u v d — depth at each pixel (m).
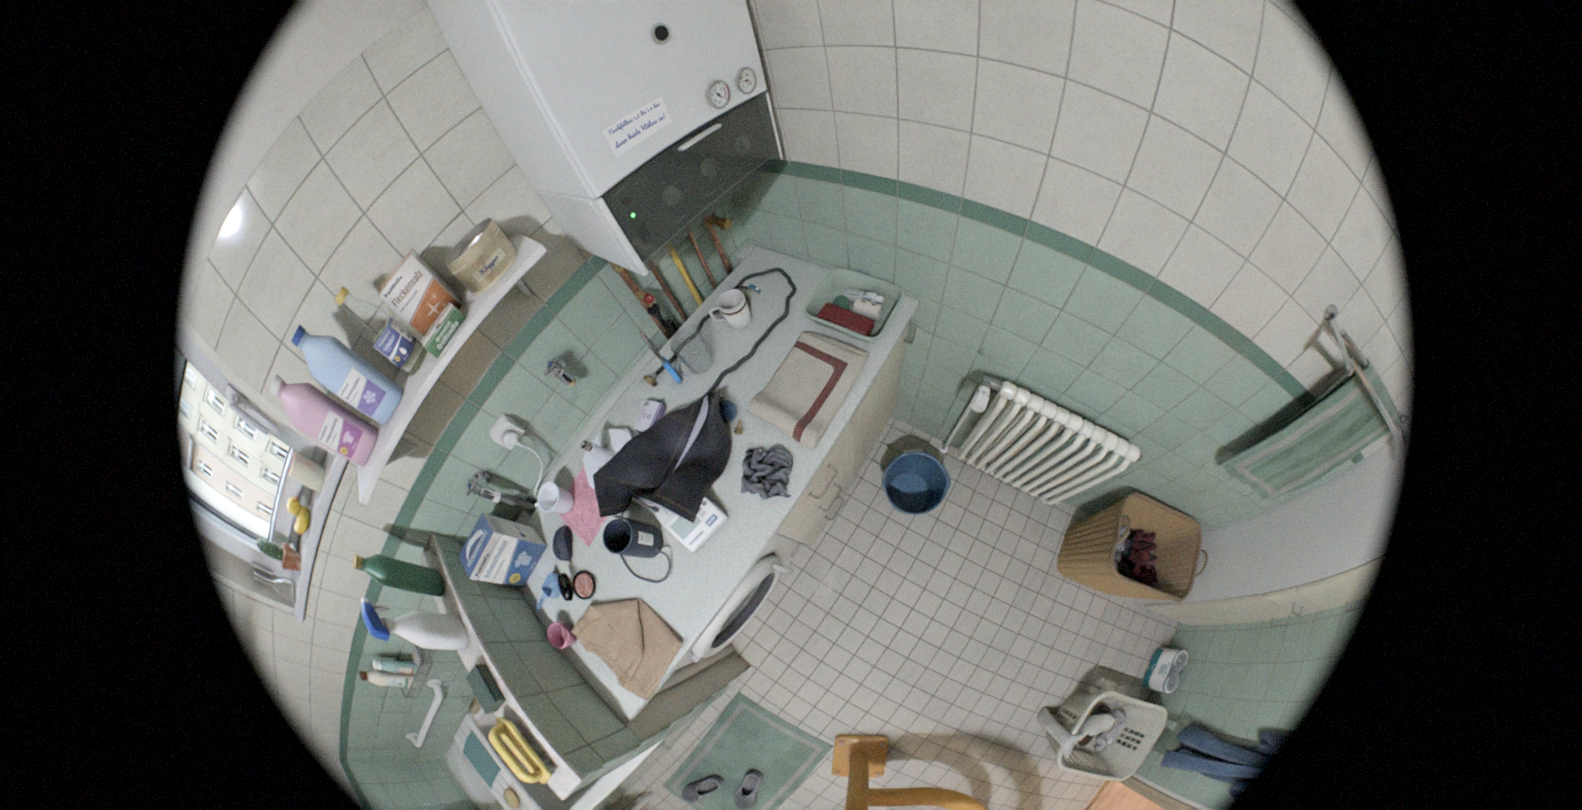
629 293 0.936
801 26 0.511
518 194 0.558
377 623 0.236
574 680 0.545
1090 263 0.567
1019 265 0.697
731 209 1.126
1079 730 0.610
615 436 0.900
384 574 0.339
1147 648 0.811
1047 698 0.876
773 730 1.044
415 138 0.314
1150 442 0.752
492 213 0.527
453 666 0.622
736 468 0.828
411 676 0.406
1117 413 0.786
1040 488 1.149
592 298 0.839
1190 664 0.545
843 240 0.991
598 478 0.832
